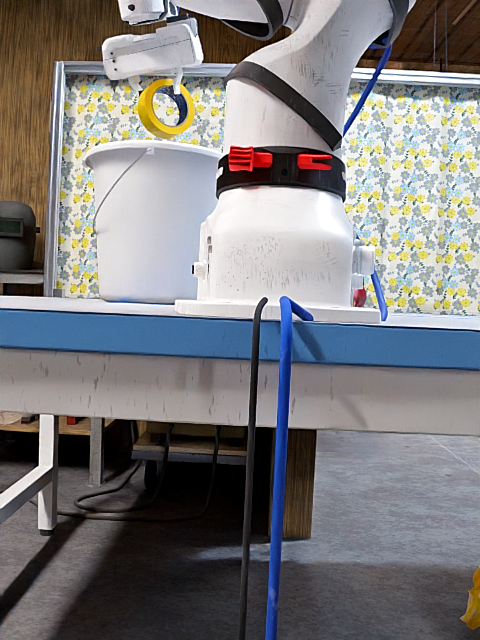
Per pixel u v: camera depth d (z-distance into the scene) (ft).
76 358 1.143
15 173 8.607
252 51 8.460
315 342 1.091
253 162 1.388
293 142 1.441
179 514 6.074
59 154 5.306
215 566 4.896
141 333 1.103
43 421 5.287
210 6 1.570
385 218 5.353
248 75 1.444
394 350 1.086
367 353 1.088
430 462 8.573
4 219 7.202
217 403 1.135
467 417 1.118
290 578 4.732
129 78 3.417
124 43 3.296
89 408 1.145
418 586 4.653
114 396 1.142
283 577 4.745
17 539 5.210
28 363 1.147
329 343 1.090
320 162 1.437
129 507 6.081
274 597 0.976
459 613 4.229
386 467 8.222
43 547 5.078
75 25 8.505
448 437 10.371
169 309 1.733
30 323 1.110
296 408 1.130
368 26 1.526
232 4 1.552
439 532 5.835
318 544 5.448
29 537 5.272
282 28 8.437
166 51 3.243
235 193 1.429
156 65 3.298
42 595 4.243
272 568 0.976
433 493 7.105
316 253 1.213
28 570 4.625
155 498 6.240
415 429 1.122
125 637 3.766
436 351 1.083
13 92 8.563
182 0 1.572
